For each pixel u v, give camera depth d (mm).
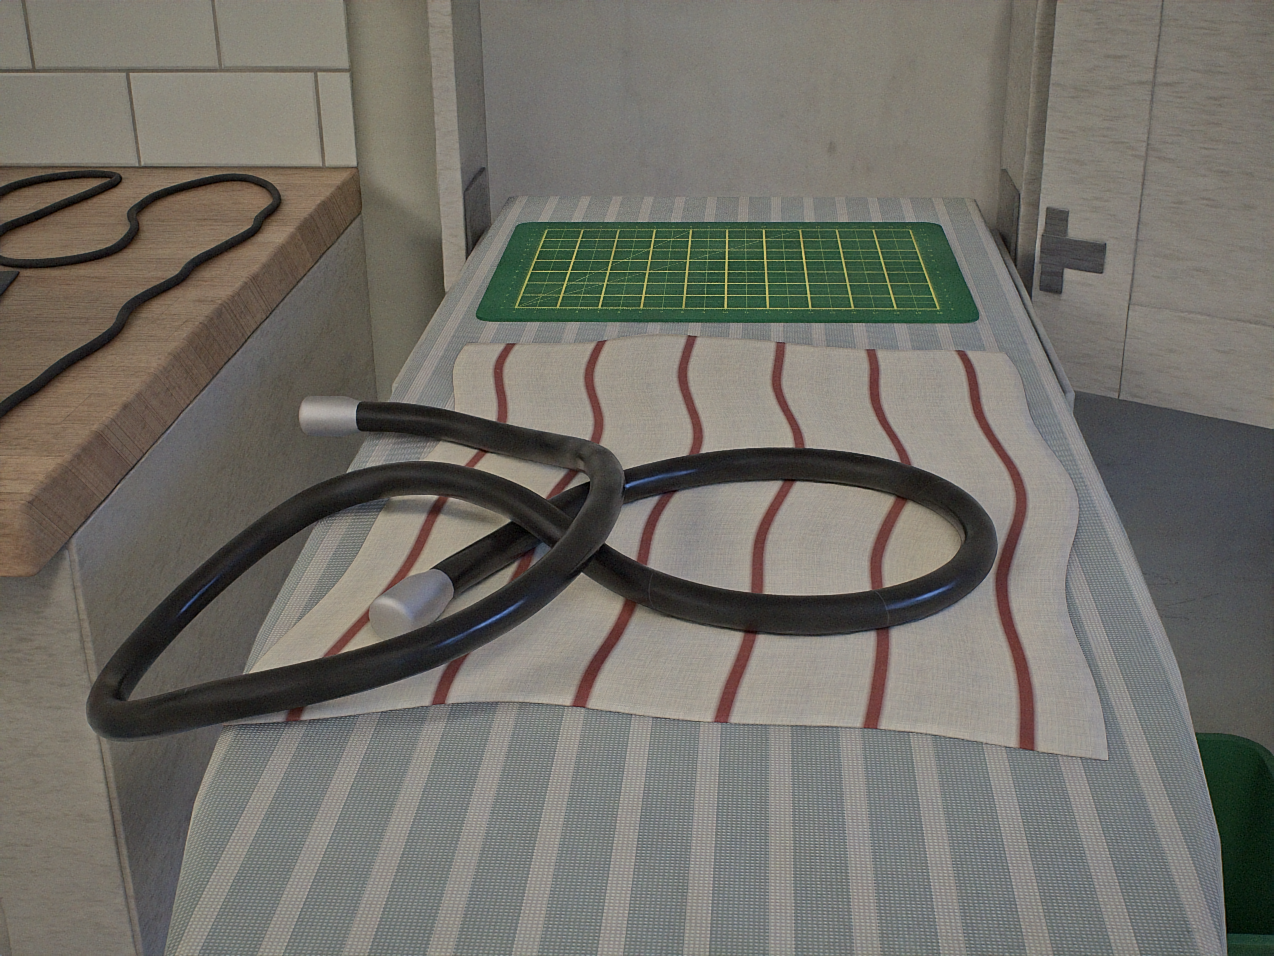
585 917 478
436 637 574
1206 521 1408
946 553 690
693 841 511
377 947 468
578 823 521
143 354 923
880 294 1013
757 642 623
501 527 686
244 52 1303
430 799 534
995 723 568
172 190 1260
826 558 685
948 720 571
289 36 1296
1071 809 523
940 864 499
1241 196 1068
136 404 872
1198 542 1417
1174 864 497
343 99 1312
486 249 1127
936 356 912
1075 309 1156
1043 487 749
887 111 1279
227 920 480
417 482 712
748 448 758
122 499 855
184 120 1329
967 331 953
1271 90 1035
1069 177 1126
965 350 921
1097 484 755
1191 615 1445
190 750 964
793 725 571
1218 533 1412
